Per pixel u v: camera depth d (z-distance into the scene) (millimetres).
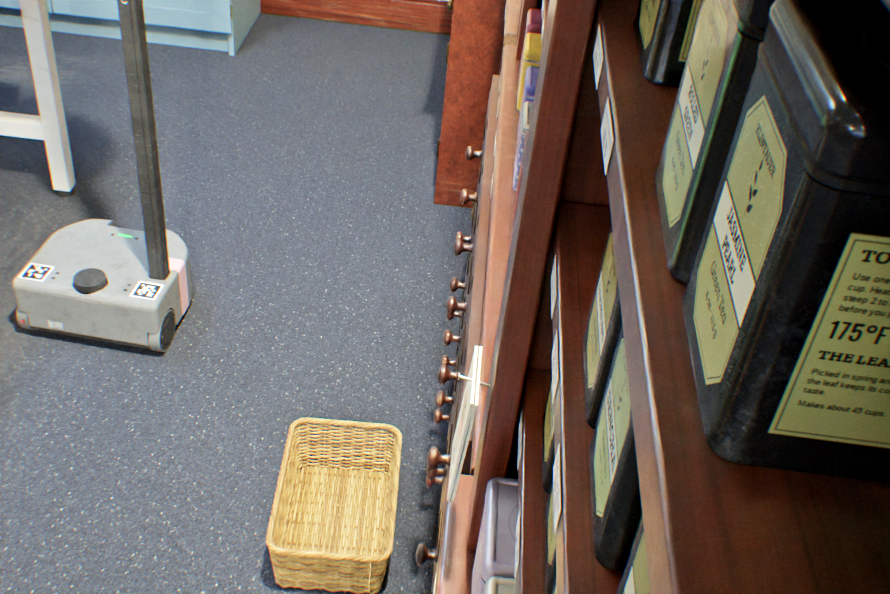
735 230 249
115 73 3377
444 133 2745
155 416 2115
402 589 1821
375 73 3554
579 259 546
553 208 556
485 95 2664
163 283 2224
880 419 232
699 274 281
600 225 576
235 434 2093
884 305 212
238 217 2745
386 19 3872
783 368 225
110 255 2290
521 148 1159
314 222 2758
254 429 2110
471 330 1022
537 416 641
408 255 2670
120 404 2134
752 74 252
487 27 2547
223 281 2509
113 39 3591
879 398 228
